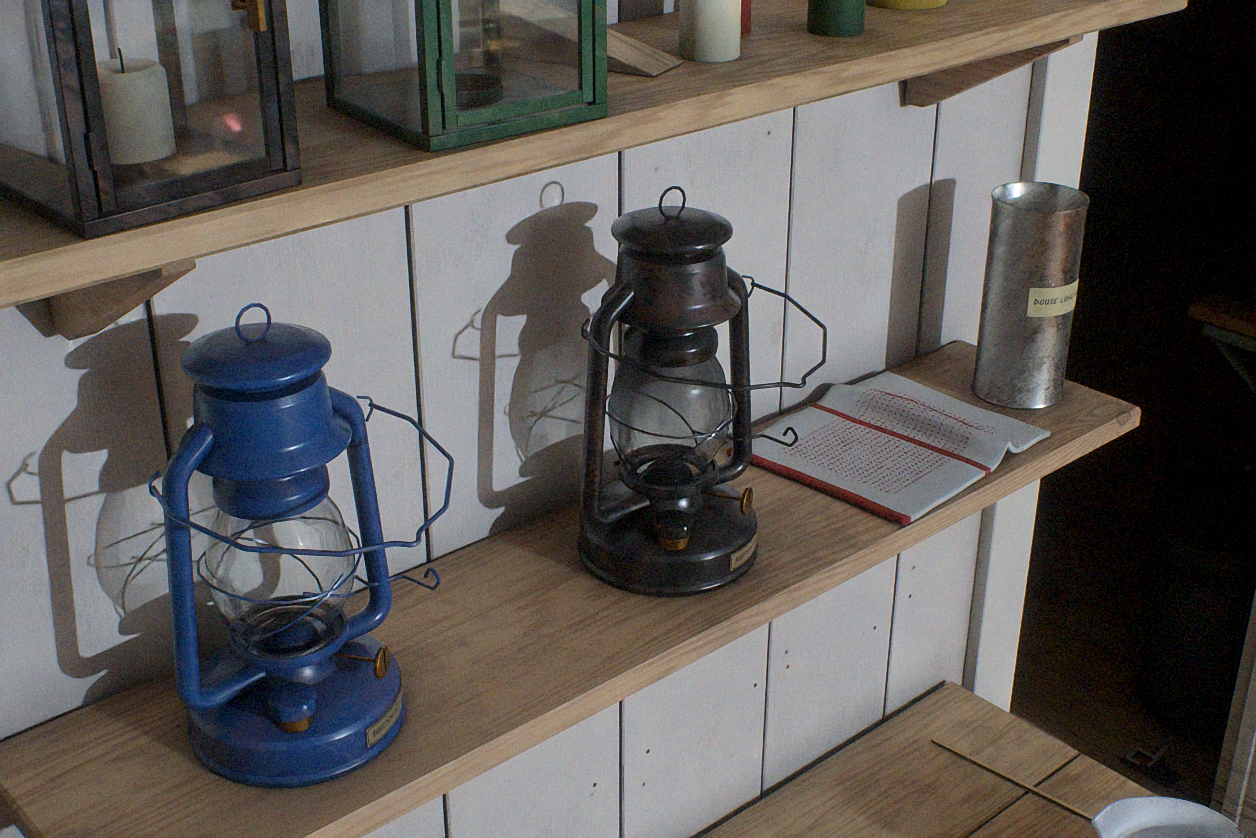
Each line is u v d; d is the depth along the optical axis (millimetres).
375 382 1021
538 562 1101
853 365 1364
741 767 1456
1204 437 4036
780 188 1222
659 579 1056
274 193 724
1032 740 1561
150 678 980
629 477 1080
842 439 1263
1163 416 4146
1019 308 1284
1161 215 5609
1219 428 4083
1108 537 3583
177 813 863
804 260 1272
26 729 933
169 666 987
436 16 756
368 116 823
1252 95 5444
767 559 1105
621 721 1316
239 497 839
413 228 999
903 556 1522
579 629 1026
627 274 1003
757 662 1416
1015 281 1276
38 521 893
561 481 1167
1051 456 1250
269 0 694
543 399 1127
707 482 1068
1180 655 2864
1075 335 4631
